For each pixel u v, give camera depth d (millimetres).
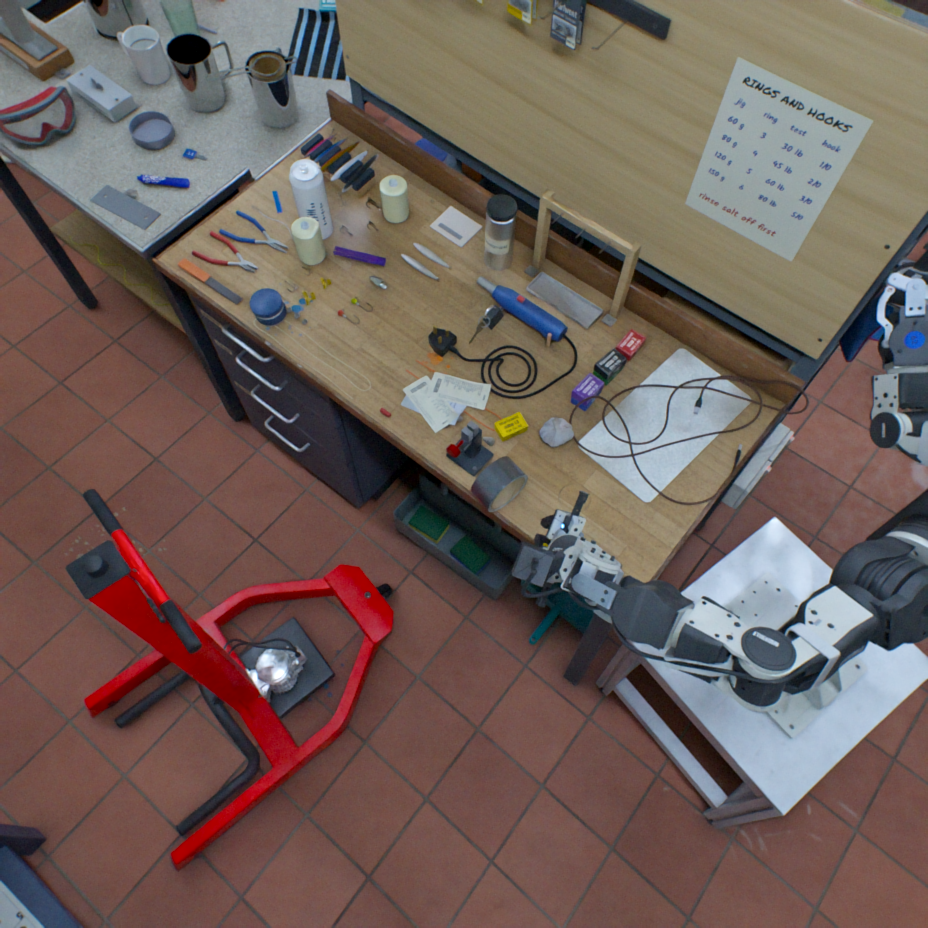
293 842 1988
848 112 1198
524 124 1617
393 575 2278
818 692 1624
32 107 1825
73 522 2342
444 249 1776
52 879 1961
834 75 1176
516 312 1664
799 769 1626
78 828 2005
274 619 2222
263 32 2147
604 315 1702
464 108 1699
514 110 1609
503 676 2158
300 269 1746
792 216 1370
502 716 2114
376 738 2088
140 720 2108
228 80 2071
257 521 2347
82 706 2123
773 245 1434
